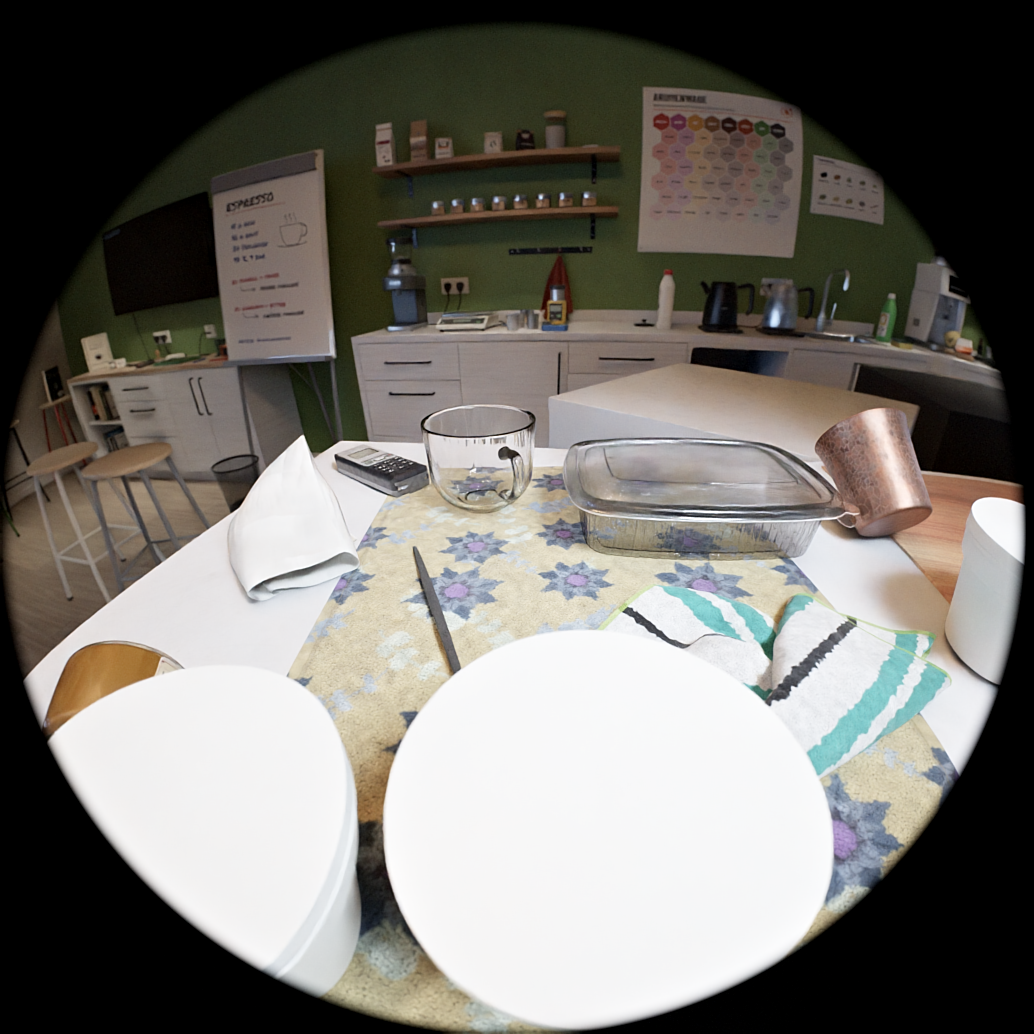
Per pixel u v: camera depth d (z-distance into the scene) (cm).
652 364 186.7
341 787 11.2
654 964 7.5
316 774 11.5
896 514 32.9
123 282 261.0
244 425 258.7
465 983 7.4
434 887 9.1
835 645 22.7
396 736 22.3
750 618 27.1
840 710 19.3
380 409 221.0
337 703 24.1
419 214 224.0
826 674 20.4
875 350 164.5
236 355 232.6
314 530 34.7
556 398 95.3
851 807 17.5
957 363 157.3
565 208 195.1
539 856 9.7
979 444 92.4
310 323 218.7
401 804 10.8
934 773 17.9
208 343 283.9
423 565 35.1
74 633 29.2
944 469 98.4
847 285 176.7
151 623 30.5
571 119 189.7
